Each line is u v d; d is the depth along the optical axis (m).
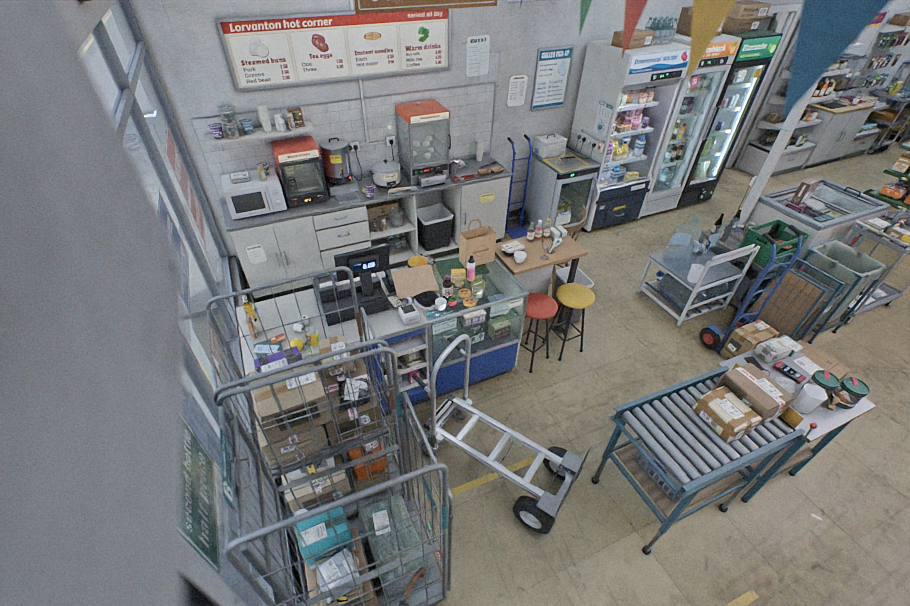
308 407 1.872
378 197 4.226
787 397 2.369
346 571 2.007
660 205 5.688
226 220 3.889
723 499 2.957
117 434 0.230
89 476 0.194
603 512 2.887
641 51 4.242
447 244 4.968
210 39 3.369
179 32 3.272
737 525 2.831
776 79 6.038
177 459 0.303
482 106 4.596
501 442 2.959
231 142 3.646
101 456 0.208
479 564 2.650
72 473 0.182
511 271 3.357
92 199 0.288
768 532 2.800
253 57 3.534
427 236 4.764
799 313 3.728
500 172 4.638
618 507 2.912
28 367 0.174
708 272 4.092
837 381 2.513
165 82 3.418
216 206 4.135
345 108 4.062
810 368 2.762
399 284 3.092
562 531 2.796
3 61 0.225
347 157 4.097
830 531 2.807
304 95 3.865
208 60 3.443
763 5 4.646
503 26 4.192
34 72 0.257
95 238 0.275
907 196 5.042
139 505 0.231
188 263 2.613
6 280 0.176
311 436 2.143
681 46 4.419
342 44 3.729
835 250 3.941
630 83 4.344
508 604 2.497
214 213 4.167
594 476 3.010
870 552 2.716
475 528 2.806
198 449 1.778
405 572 2.224
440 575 2.604
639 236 5.384
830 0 0.645
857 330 4.181
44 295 0.200
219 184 4.022
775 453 2.427
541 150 4.952
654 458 2.565
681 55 4.385
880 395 3.612
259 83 3.659
